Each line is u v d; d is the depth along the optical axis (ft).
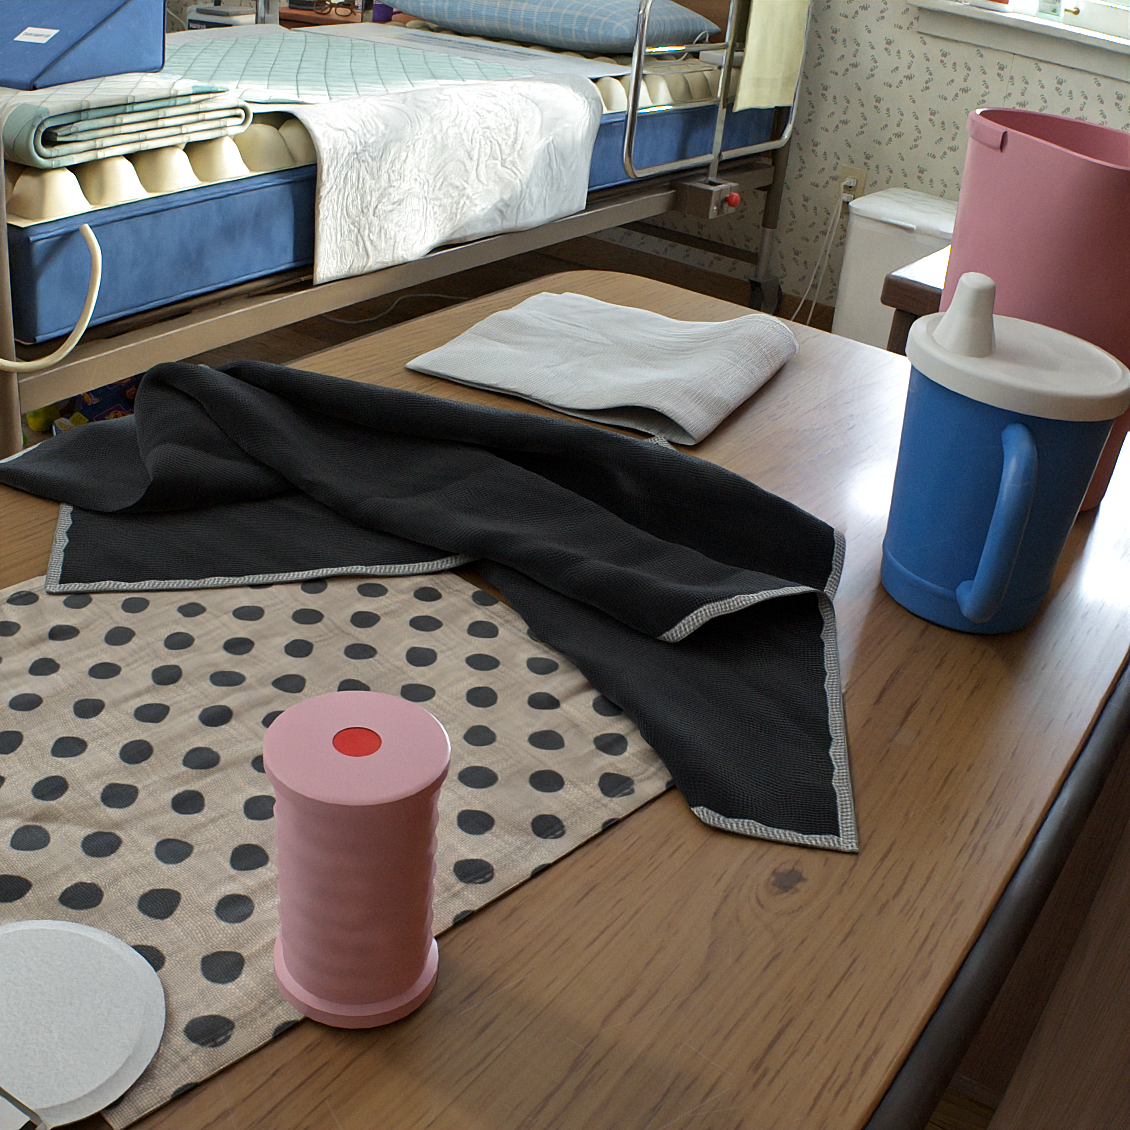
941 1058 0.926
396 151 6.169
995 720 1.300
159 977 0.895
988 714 1.308
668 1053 0.896
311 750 0.808
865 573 1.540
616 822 1.104
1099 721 1.334
